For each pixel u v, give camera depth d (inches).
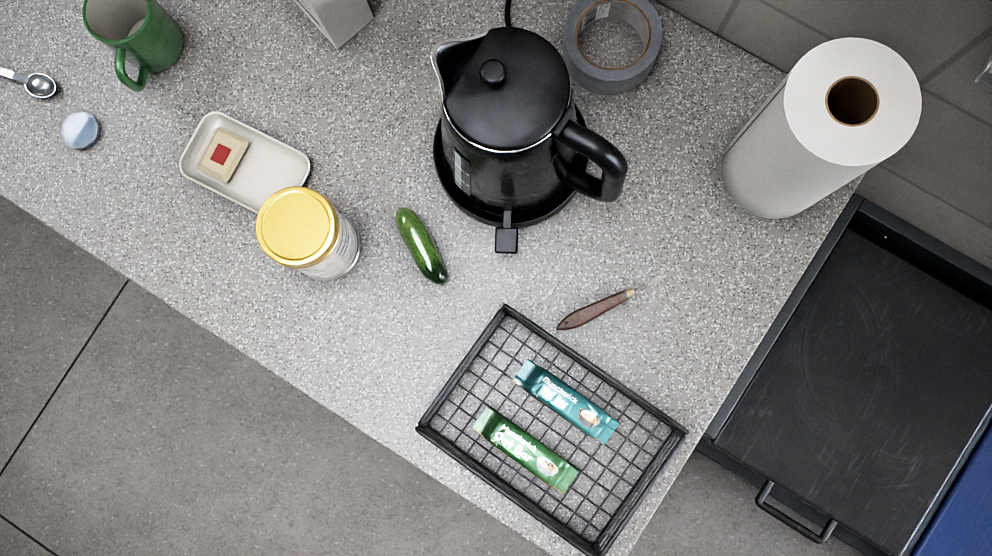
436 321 37.23
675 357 36.24
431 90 38.26
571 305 36.82
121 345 75.47
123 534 73.81
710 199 36.77
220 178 38.17
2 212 77.61
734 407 45.29
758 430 45.03
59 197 39.23
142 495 74.01
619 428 36.15
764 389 45.21
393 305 37.46
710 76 37.29
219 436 73.95
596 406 35.40
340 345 37.48
